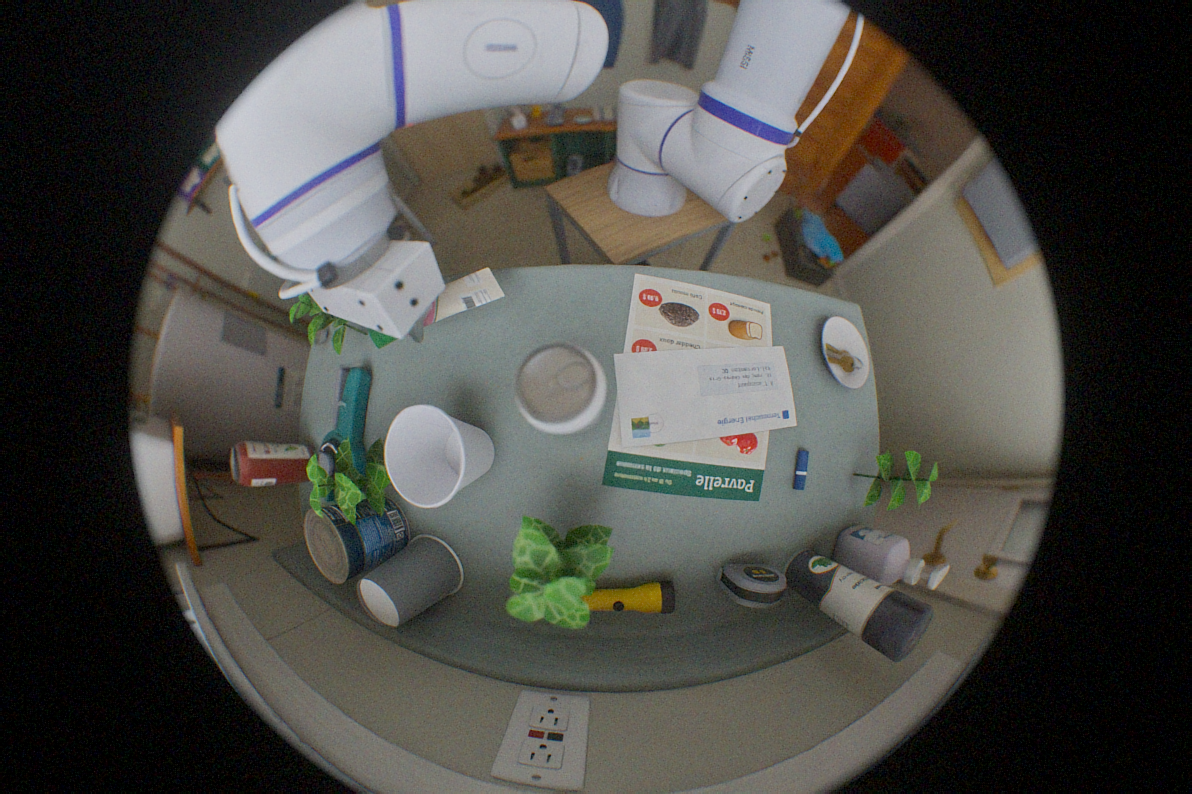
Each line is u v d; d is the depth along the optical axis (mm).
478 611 249
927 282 554
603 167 563
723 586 233
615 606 221
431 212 1451
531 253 1338
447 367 300
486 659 175
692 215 527
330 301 141
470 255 1356
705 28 380
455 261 1354
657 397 285
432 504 183
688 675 161
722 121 214
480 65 59
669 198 495
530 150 1314
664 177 428
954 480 396
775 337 296
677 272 312
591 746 87
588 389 170
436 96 67
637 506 270
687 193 541
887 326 887
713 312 302
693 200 536
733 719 96
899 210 681
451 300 224
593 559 175
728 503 266
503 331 305
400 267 132
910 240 582
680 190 478
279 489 436
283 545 224
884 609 89
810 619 193
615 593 234
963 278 325
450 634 201
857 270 1042
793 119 174
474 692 134
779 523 259
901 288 738
